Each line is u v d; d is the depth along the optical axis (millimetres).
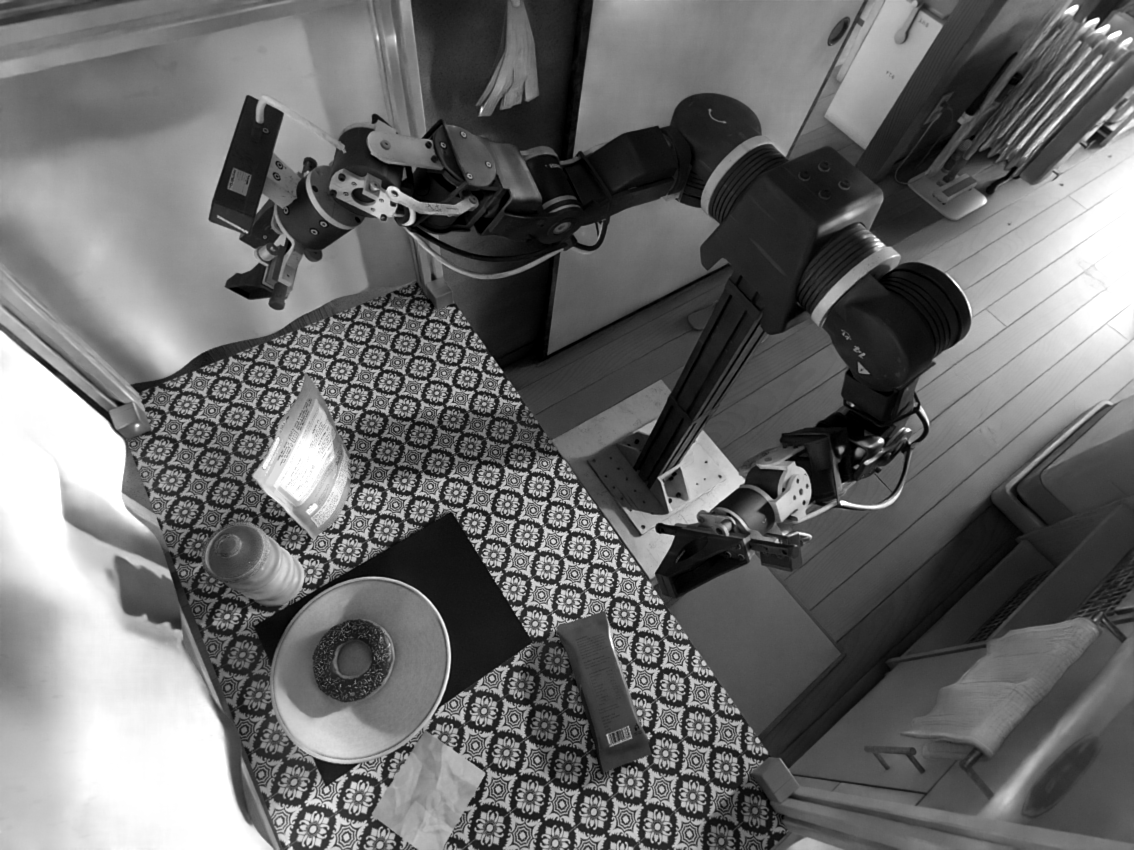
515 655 840
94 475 829
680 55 1219
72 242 741
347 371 1025
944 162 2539
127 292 839
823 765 1276
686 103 680
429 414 1003
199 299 921
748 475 676
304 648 788
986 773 868
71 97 629
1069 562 1418
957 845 470
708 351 848
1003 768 852
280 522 892
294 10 628
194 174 758
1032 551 1774
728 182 652
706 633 1591
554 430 1837
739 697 1524
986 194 2606
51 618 548
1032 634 991
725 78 1362
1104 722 812
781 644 1598
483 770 770
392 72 741
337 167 468
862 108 2584
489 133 1153
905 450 773
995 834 455
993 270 2383
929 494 1870
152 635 727
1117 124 2860
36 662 485
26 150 646
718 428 1902
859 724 1345
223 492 904
